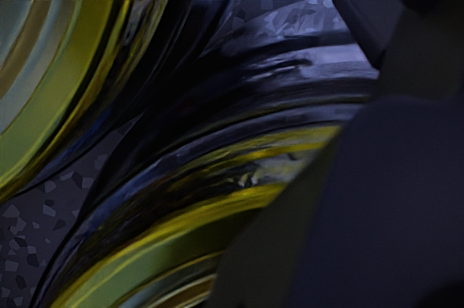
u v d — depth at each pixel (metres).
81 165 0.191
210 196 0.089
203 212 0.087
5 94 0.087
